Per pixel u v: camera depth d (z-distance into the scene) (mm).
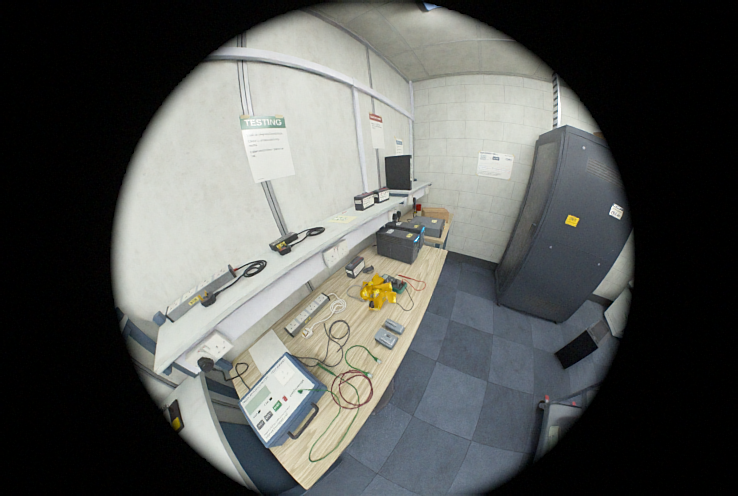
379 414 783
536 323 1087
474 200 1615
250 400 313
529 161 983
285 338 638
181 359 196
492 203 1495
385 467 459
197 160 269
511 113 816
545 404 412
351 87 639
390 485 343
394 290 841
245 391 395
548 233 769
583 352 447
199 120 208
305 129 569
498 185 1343
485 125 1059
